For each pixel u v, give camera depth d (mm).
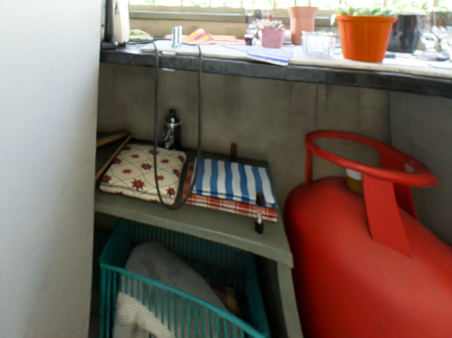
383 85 578
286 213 831
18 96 468
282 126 1081
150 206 817
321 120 1042
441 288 670
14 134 462
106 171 979
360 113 1007
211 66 678
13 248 467
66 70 600
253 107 1112
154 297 855
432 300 659
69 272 637
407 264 681
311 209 775
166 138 1122
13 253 467
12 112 456
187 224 751
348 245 701
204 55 695
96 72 734
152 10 1283
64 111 599
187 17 1182
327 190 791
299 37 928
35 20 501
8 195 452
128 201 836
